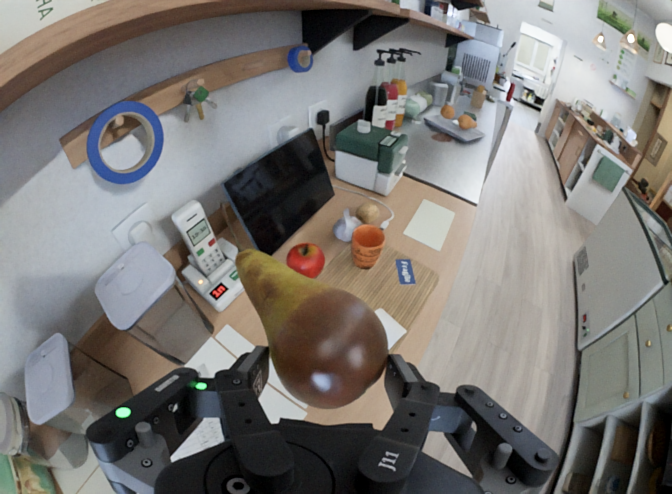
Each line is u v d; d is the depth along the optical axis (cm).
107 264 34.8
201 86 31.3
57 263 25.7
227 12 25.7
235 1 16.7
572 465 59.8
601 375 75.1
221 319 42.5
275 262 15.8
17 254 18.6
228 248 47.4
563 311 132.7
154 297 26.3
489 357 119.7
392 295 45.4
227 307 44.0
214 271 44.5
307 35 45.9
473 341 126.9
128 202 34.6
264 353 12.8
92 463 21.5
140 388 32.9
